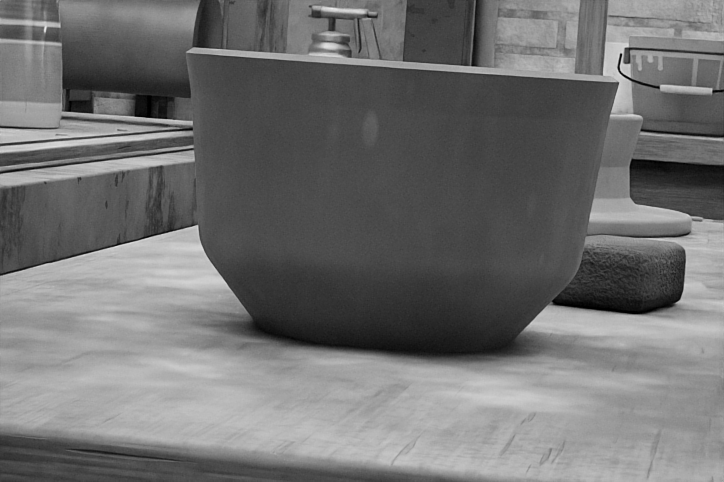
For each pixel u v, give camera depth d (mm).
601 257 975
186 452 583
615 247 976
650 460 606
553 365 786
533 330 888
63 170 1280
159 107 5742
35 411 616
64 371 693
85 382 673
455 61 1769
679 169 3305
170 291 937
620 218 1430
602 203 1466
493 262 778
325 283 778
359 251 768
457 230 769
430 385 718
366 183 763
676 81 3343
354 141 761
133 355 738
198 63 804
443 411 666
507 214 776
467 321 793
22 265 1159
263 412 641
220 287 966
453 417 656
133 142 1530
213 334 807
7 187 1126
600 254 975
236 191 791
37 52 1532
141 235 1387
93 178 1274
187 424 612
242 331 821
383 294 776
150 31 1726
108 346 757
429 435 622
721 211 3298
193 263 1064
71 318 824
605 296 974
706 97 3343
